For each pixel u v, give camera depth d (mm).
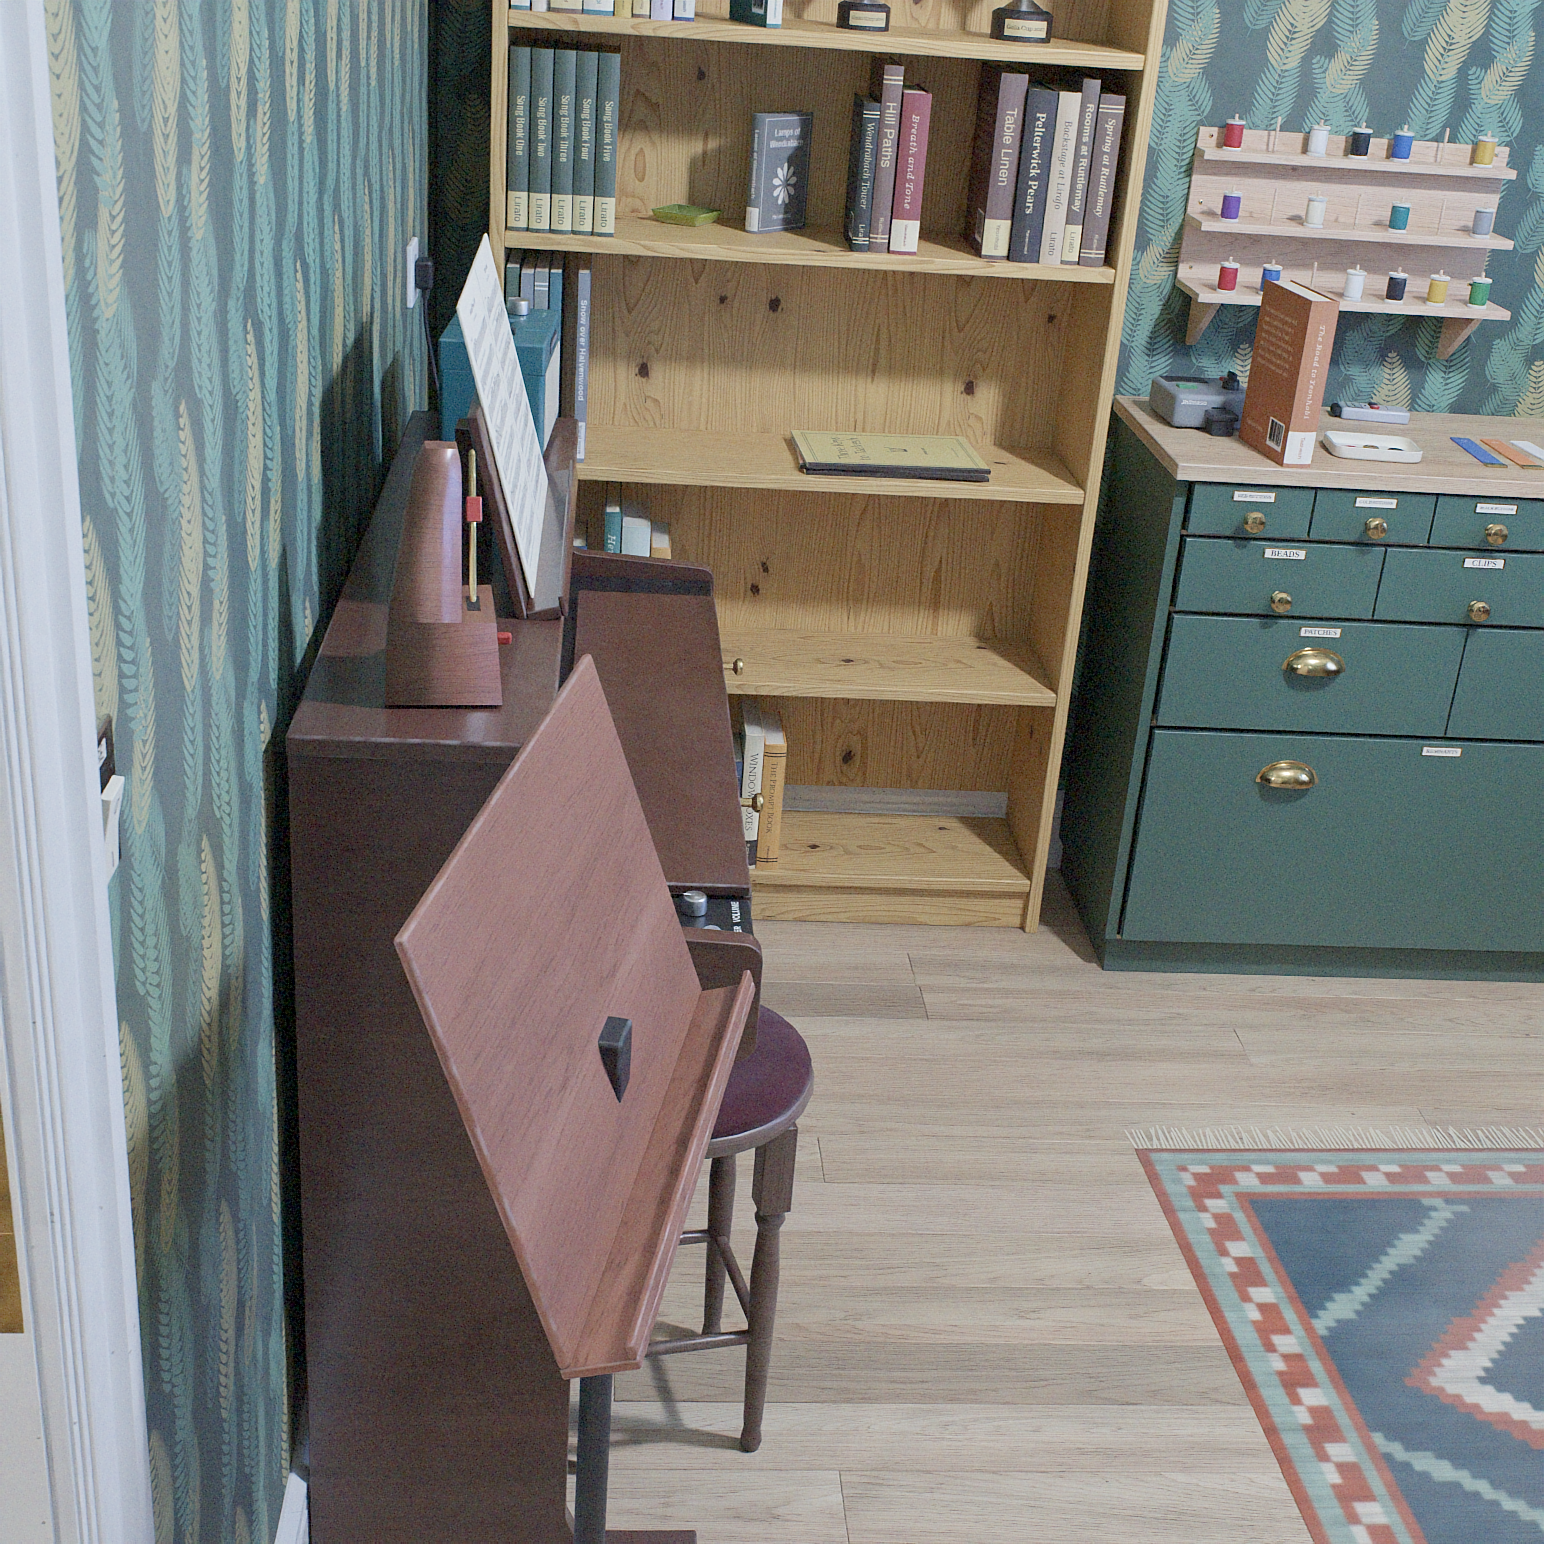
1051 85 3082
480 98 3151
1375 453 3096
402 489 2360
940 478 3198
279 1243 1900
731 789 2130
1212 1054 3191
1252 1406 2443
